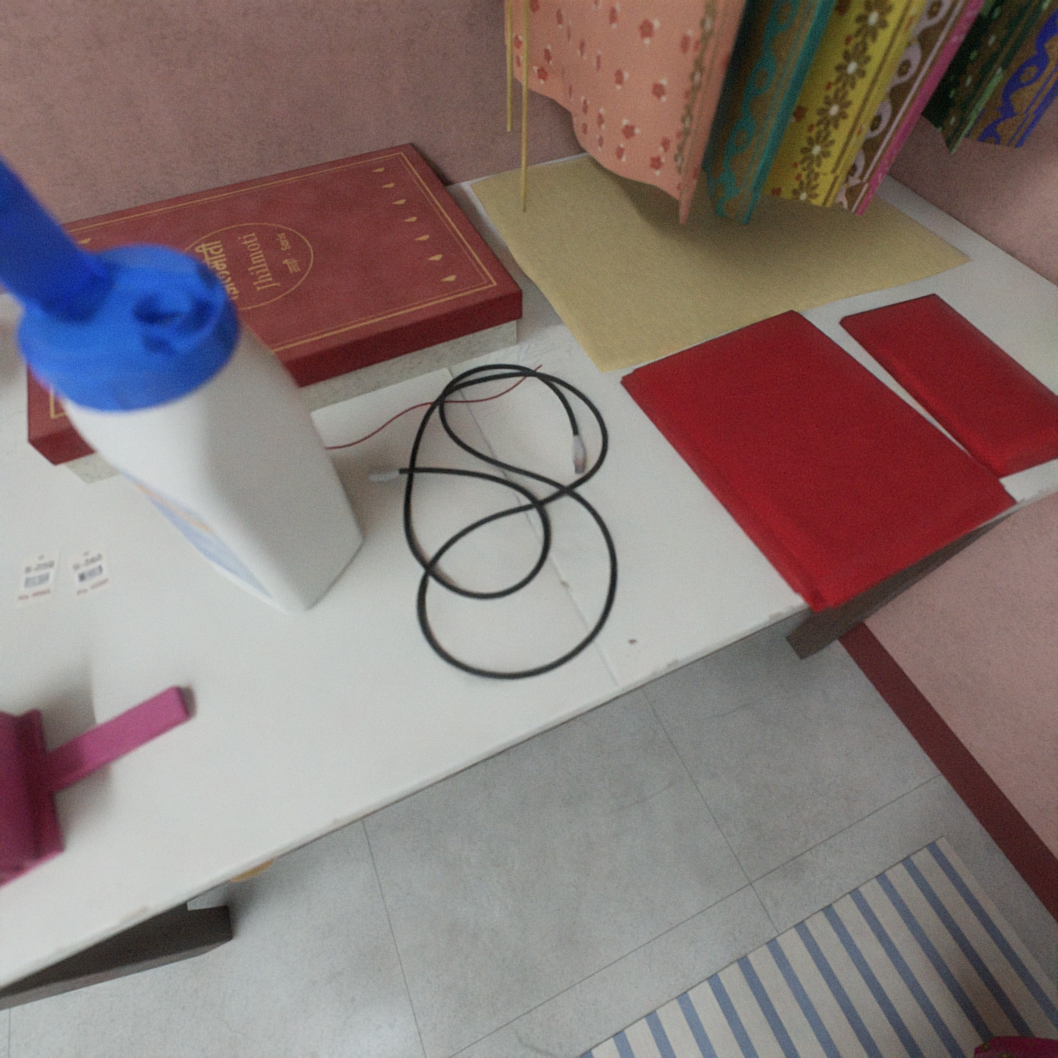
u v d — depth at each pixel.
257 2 0.564
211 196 0.648
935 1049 0.903
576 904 1.010
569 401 0.569
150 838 0.371
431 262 0.578
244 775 0.390
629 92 0.443
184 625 0.448
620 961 0.968
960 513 0.486
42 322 0.256
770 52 0.401
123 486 0.520
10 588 0.467
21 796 0.371
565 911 1.005
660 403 0.549
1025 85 0.517
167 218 0.626
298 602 0.433
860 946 0.972
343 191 0.651
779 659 1.238
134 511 0.505
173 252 0.283
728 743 1.149
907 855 1.045
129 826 0.375
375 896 1.019
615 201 0.751
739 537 0.485
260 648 0.438
